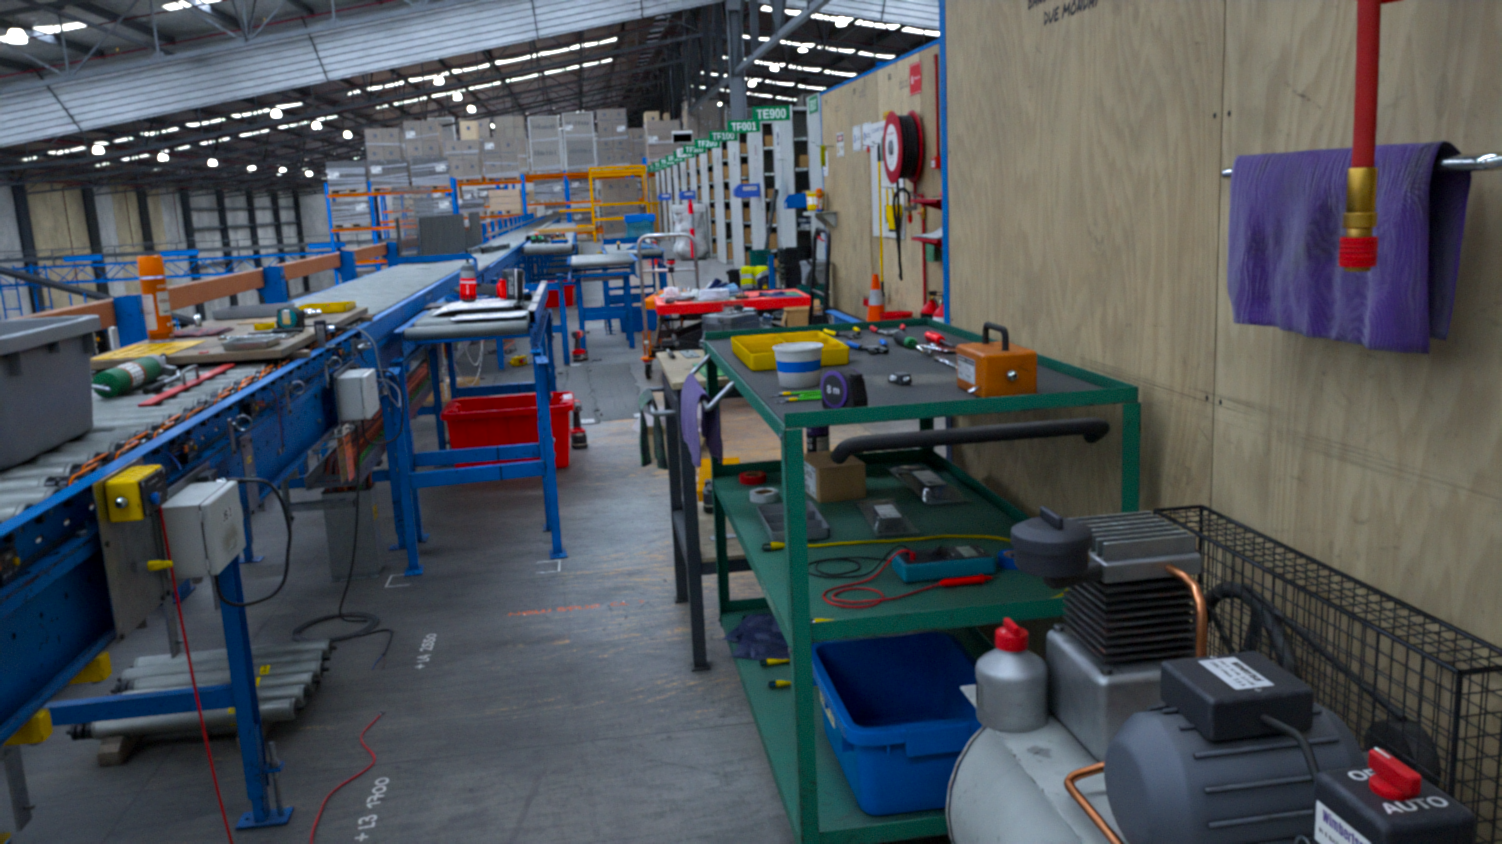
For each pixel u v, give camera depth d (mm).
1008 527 2299
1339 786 915
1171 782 1089
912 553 2014
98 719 2222
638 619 3337
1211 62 1586
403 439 3804
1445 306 1131
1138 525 1416
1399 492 1278
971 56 2527
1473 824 868
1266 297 1360
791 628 1759
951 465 2730
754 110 13300
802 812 1814
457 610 3485
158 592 1795
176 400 2319
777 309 6472
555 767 2483
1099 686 1359
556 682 2925
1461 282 1164
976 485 2560
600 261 8983
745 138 18435
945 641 2237
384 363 4159
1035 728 1474
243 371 2730
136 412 2223
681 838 2184
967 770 1613
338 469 3840
